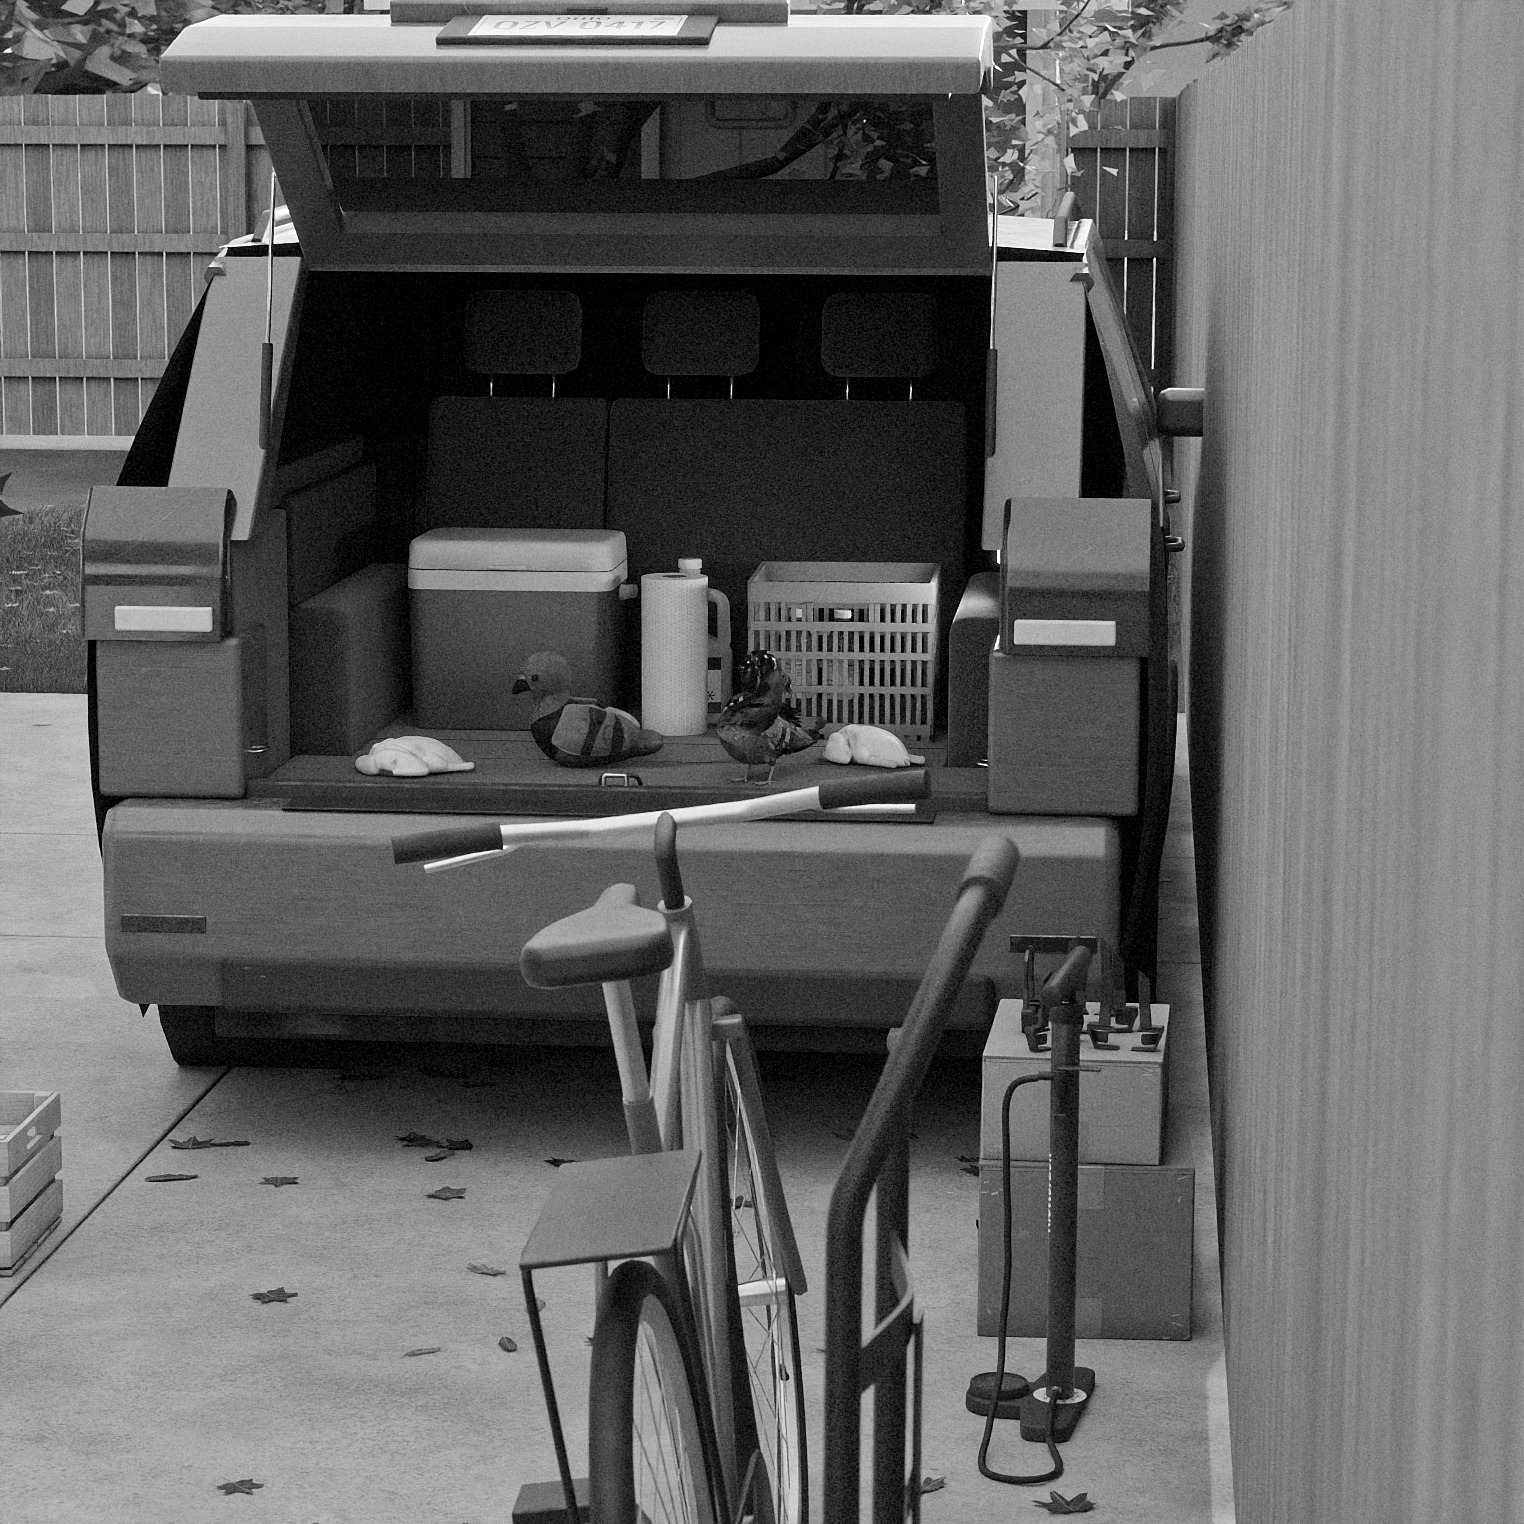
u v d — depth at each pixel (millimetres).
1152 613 6099
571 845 6155
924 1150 6470
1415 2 1994
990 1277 5467
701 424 7310
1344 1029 2474
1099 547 6096
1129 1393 5239
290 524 6655
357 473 7171
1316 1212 2798
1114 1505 4816
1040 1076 5061
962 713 6596
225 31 5767
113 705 6292
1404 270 2036
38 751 10509
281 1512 4783
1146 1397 5223
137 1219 6052
